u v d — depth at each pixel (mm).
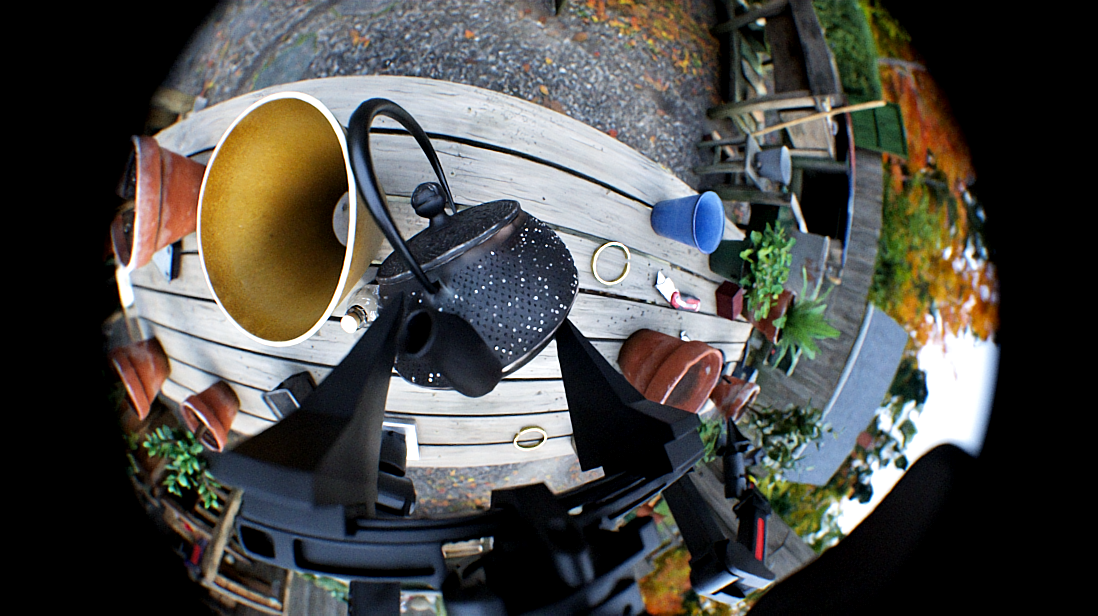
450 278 91
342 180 152
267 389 185
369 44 409
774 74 554
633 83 891
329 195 153
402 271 93
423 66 572
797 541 179
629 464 78
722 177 1350
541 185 253
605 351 385
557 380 373
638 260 342
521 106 206
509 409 359
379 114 60
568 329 116
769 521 266
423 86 159
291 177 97
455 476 1479
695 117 1088
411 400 291
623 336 388
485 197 236
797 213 783
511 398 351
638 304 374
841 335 1558
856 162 907
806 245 763
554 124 227
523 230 112
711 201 253
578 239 295
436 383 99
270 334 79
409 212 212
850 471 7848
